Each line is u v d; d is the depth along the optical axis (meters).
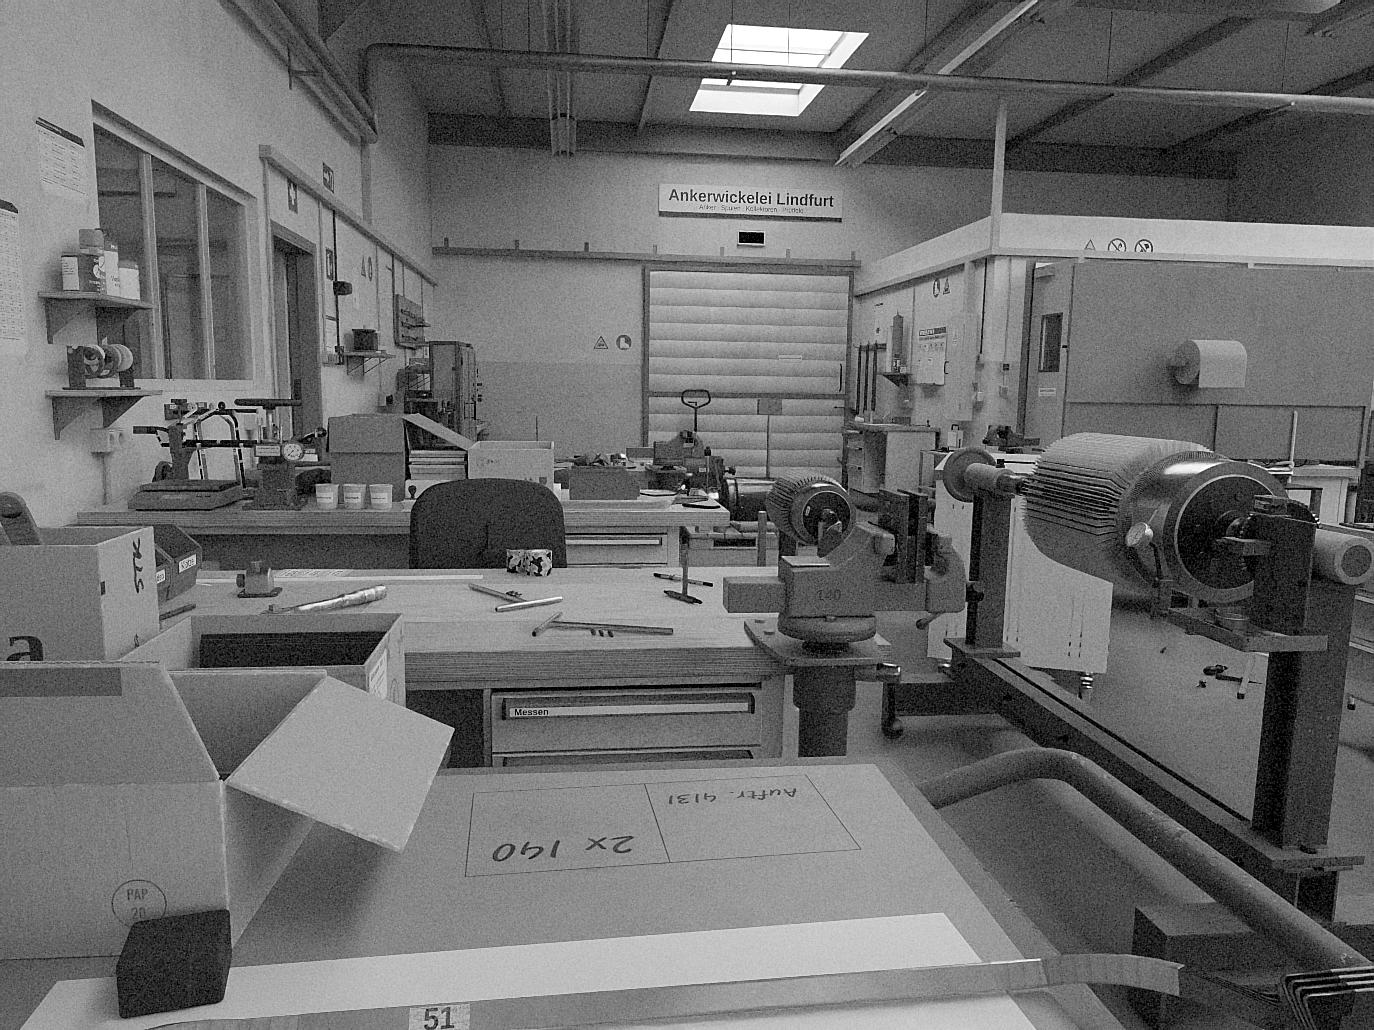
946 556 1.483
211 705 0.773
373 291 7.887
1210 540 2.197
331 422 3.287
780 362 11.937
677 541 3.284
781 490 5.456
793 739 3.562
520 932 0.606
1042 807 3.014
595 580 2.069
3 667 0.483
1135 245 8.307
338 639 1.387
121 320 3.258
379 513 3.097
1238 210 12.189
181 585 1.867
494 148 11.257
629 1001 0.518
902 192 11.893
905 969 0.543
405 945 0.590
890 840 0.736
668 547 3.283
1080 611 3.854
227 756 0.780
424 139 10.730
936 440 9.493
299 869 0.679
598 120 11.151
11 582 1.185
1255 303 5.367
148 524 1.917
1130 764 2.473
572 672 1.534
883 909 0.639
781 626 1.490
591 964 0.571
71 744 0.530
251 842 0.613
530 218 11.413
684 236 11.653
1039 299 8.132
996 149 8.016
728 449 12.016
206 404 4.209
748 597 1.461
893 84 7.626
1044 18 6.710
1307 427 5.526
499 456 3.218
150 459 3.662
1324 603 1.914
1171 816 2.348
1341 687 1.944
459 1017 0.504
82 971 0.559
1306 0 6.964
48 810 0.558
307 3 5.894
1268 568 1.998
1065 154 11.945
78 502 3.122
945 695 3.635
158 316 3.864
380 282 8.183
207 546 3.658
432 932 0.604
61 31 3.023
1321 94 9.486
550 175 11.373
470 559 2.555
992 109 10.470
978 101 10.187
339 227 6.712
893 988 0.537
